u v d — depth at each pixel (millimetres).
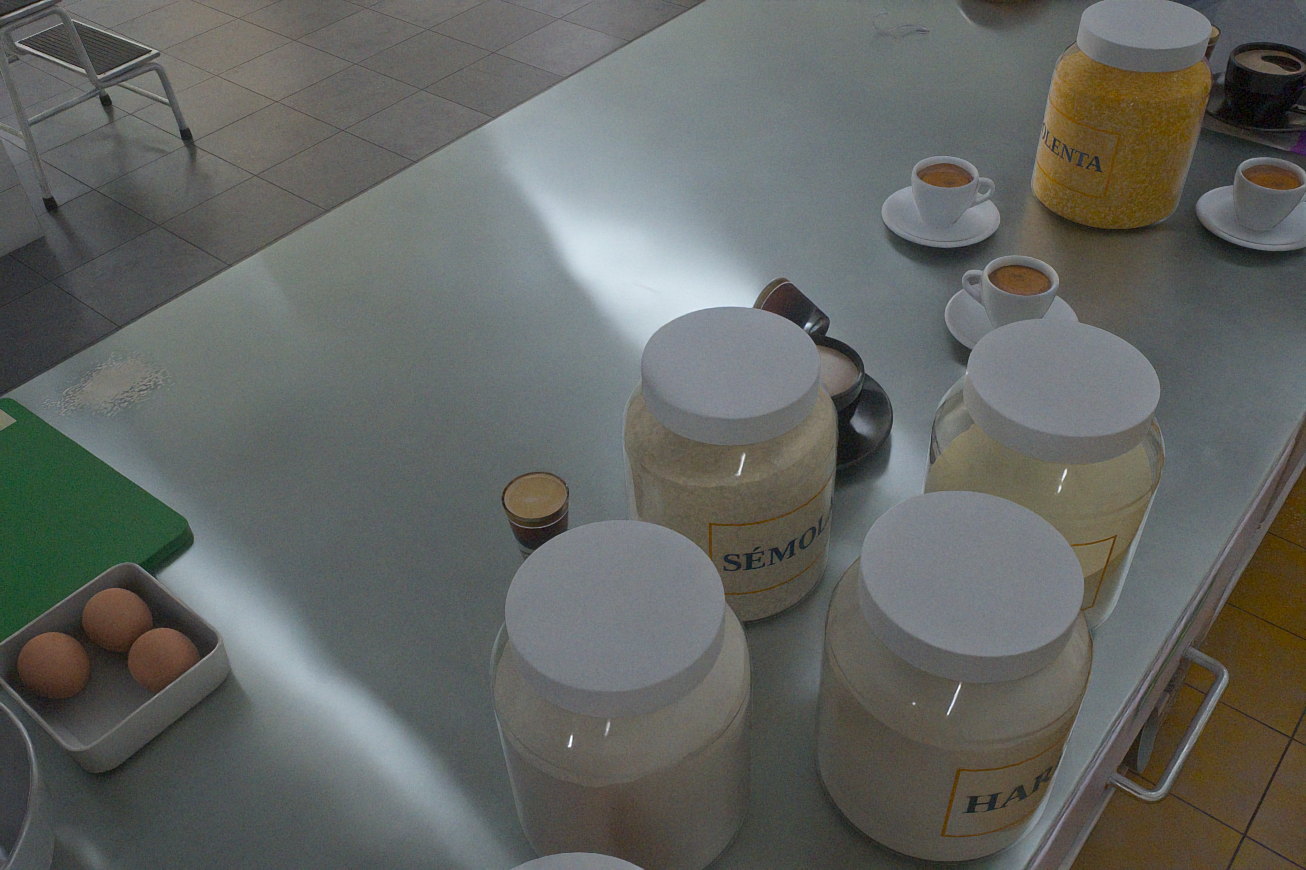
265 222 2978
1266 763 1752
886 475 961
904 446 985
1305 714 1810
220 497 974
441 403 1050
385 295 1175
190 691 805
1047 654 609
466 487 971
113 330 2666
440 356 1100
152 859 739
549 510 868
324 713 813
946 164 1208
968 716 636
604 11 3844
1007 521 662
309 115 3394
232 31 3848
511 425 1025
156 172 3187
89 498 962
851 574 706
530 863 524
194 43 3791
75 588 891
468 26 3801
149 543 922
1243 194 1159
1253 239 1172
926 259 1183
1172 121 1120
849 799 718
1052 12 1596
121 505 955
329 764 784
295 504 964
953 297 1109
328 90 3506
